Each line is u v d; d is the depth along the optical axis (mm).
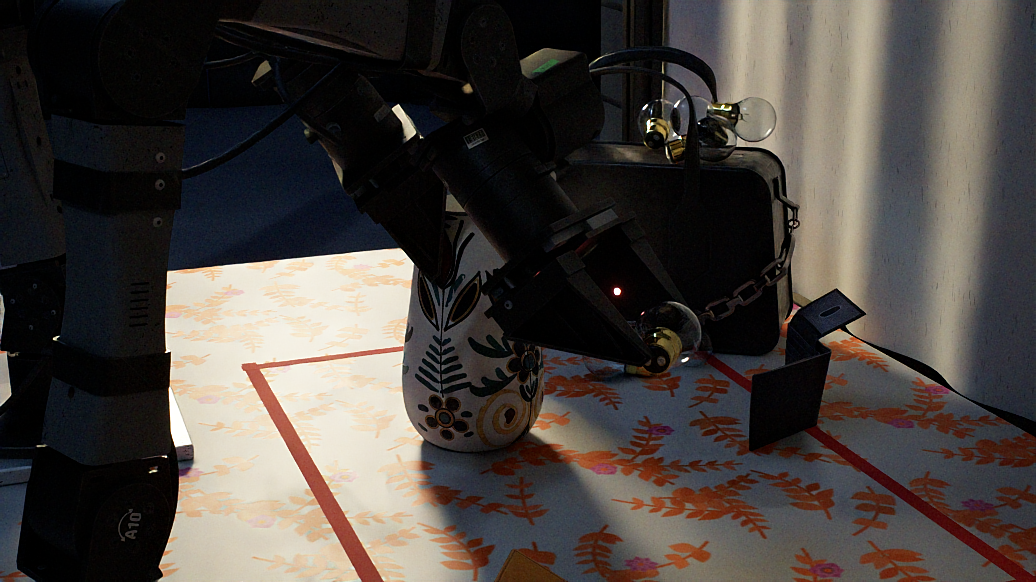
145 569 873
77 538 846
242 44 1011
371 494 1211
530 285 983
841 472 1240
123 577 863
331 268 1857
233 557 1107
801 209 1694
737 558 1095
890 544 1113
